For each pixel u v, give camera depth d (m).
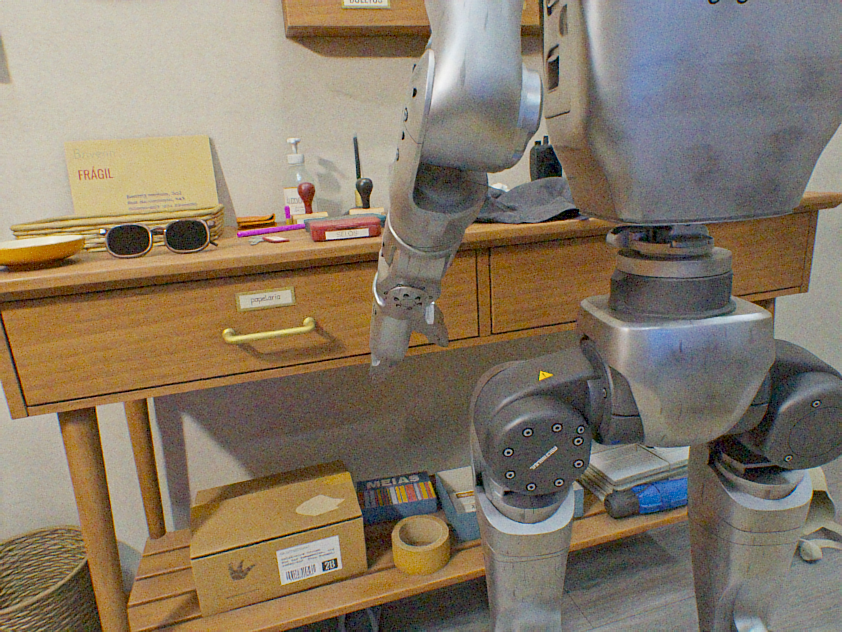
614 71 0.348
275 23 0.971
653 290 0.420
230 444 1.136
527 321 0.804
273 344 0.707
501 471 0.451
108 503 0.733
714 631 0.580
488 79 0.288
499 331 0.795
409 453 1.260
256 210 1.039
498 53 0.289
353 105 1.041
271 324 0.700
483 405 0.480
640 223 0.384
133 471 1.094
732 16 0.339
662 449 1.144
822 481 1.282
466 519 0.989
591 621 1.085
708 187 0.374
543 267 0.790
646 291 0.423
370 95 1.046
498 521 0.511
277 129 1.014
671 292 0.413
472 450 0.528
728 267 0.418
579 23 0.351
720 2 0.336
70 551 1.058
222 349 0.691
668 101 0.353
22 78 0.889
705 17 0.338
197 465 1.127
